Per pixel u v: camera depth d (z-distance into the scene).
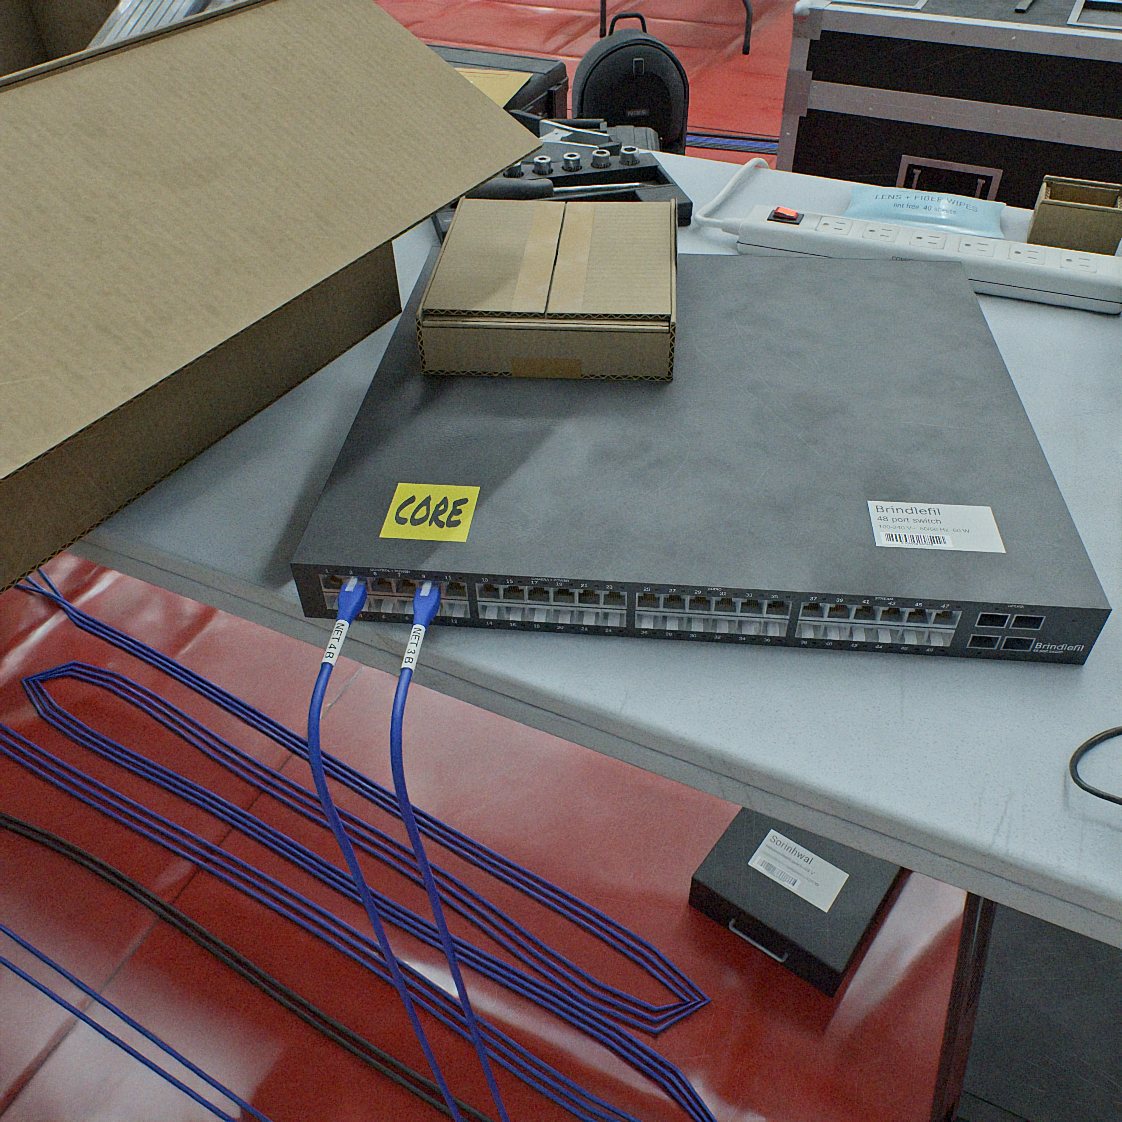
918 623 0.529
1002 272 0.829
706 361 0.693
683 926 1.202
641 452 0.615
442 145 0.616
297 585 0.556
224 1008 1.137
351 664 1.525
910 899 1.224
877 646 0.544
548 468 0.604
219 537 0.628
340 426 0.717
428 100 0.633
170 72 0.550
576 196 0.958
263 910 1.226
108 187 0.492
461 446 0.622
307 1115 1.052
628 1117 1.042
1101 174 1.537
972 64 1.523
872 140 1.657
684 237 0.941
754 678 0.535
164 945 1.194
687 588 0.528
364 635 0.576
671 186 0.972
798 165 1.738
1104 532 0.618
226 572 0.605
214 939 1.193
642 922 1.207
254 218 0.521
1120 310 0.813
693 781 0.528
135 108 0.526
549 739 1.413
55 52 0.863
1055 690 0.525
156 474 0.665
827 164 1.714
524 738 1.415
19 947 1.195
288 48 0.602
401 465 0.609
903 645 0.541
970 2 1.585
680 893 1.235
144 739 1.424
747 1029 1.111
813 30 1.591
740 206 0.992
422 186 0.589
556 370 0.676
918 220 0.923
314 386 0.757
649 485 0.590
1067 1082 0.903
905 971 1.157
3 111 0.489
